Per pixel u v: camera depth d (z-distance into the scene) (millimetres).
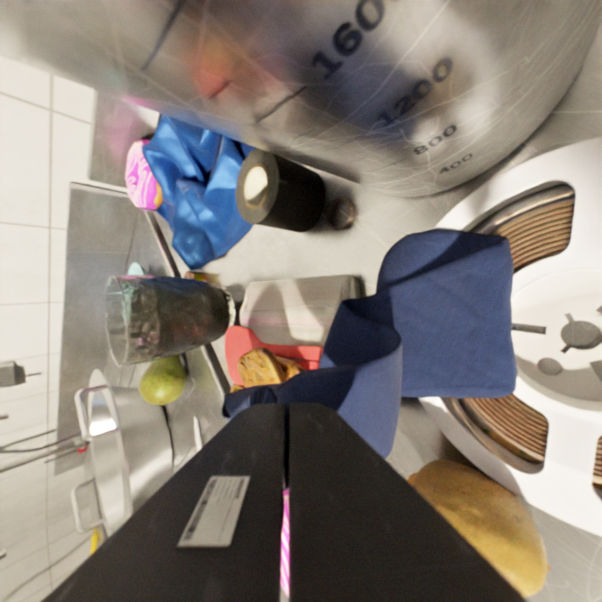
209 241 324
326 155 89
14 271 488
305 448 68
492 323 113
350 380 103
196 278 325
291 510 50
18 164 385
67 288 547
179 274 422
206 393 354
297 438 72
